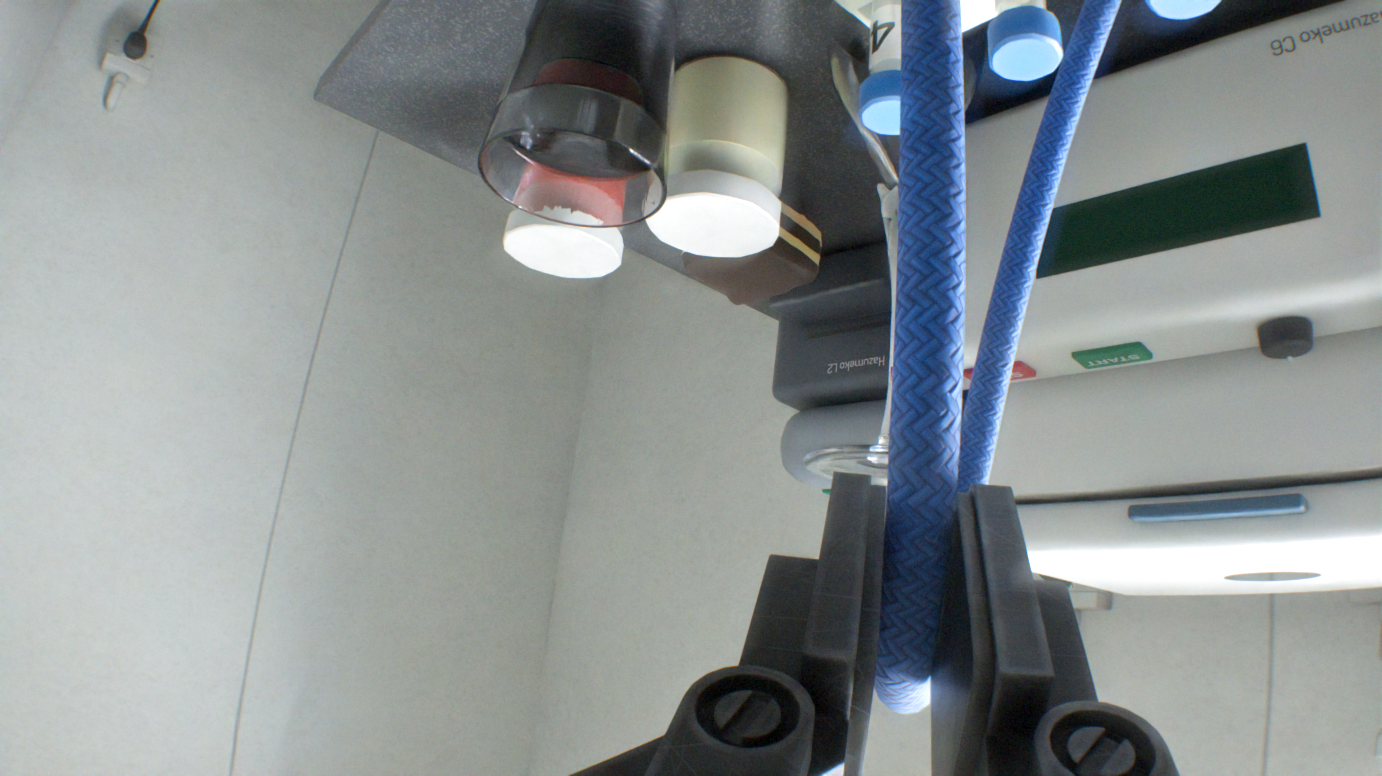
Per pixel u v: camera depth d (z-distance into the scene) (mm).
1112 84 377
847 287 611
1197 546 350
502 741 1329
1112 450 387
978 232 413
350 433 1241
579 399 1548
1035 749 64
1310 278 287
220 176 1150
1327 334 318
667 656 1185
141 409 1034
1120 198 358
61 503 940
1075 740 65
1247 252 309
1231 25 347
